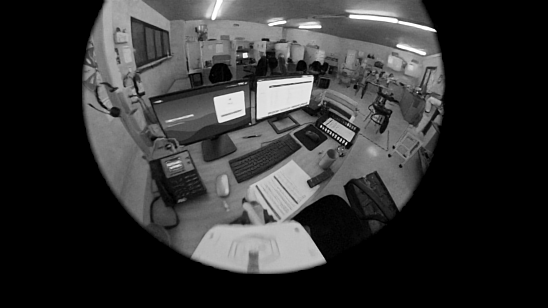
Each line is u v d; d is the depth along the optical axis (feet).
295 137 2.230
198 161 1.460
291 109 2.553
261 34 17.268
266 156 1.723
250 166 1.515
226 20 13.398
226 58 9.008
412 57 5.969
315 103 3.235
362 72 14.242
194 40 7.628
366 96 10.646
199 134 1.504
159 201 0.602
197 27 11.252
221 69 7.349
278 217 0.791
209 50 8.708
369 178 2.048
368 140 4.277
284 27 17.946
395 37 5.268
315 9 7.167
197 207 0.763
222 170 1.409
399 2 1.652
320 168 1.465
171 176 0.839
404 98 6.675
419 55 4.746
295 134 2.305
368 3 3.314
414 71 5.764
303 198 1.016
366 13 4.491
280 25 16.705
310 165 1.552
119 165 1.231
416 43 3.396
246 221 0.262
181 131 1.297
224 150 1.758
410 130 2.032
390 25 4.043
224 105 1.654
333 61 18.625
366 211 1.103
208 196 0.958
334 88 12.498
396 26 3.613
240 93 1.772
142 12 3.290
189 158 1.105
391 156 2.758
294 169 1.503
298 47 12.239
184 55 11.577
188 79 12.547
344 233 0.574
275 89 2.125
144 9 3.402
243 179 1.293
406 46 5.289
